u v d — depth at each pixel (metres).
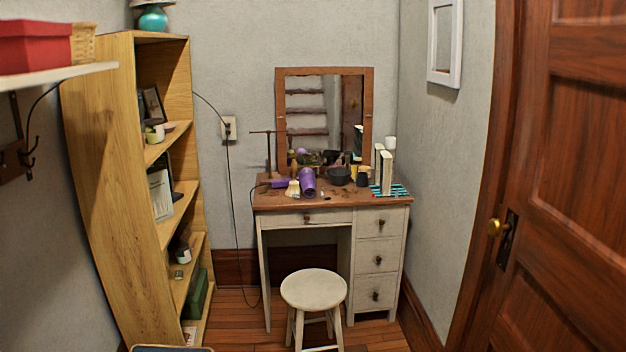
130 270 1.178
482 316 1.063
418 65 1.549
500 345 0.940
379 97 1.871
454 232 1.283
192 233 1.936
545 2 0.686
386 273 1.744
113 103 0.977
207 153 1.875
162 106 1.666
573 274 0.661
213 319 1.880
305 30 1.713
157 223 1.396
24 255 0.775
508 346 0.897
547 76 0.731
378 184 1.738
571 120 0.679
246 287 2.159
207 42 1.678
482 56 1.014
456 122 1.234
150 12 1.350
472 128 1.123
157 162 1.612
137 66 1.604
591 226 0.626
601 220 0.597
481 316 1.070
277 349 1.692
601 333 0.561
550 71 0.717
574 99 0.661
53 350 0.838
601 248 0.588
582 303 0.623
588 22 0.572
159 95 1.651
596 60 0.566
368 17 1.719
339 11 1.695
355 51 1.775
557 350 0.700
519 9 0.789
